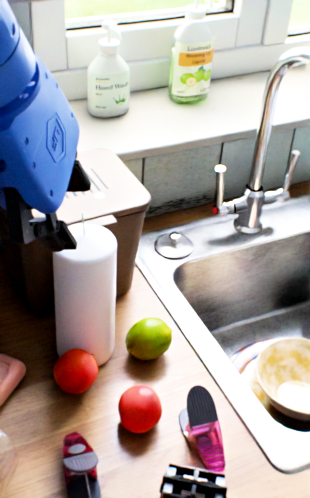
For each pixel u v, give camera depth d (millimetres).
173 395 926
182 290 1174
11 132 498
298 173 1349
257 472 843
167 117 1230
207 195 1274
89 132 1169
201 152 1208
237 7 1316
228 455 859
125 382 939
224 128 1212
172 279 1110
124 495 807
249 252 1203
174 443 867
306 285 1320
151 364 967
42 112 535
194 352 990
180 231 1213
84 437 866
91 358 905
